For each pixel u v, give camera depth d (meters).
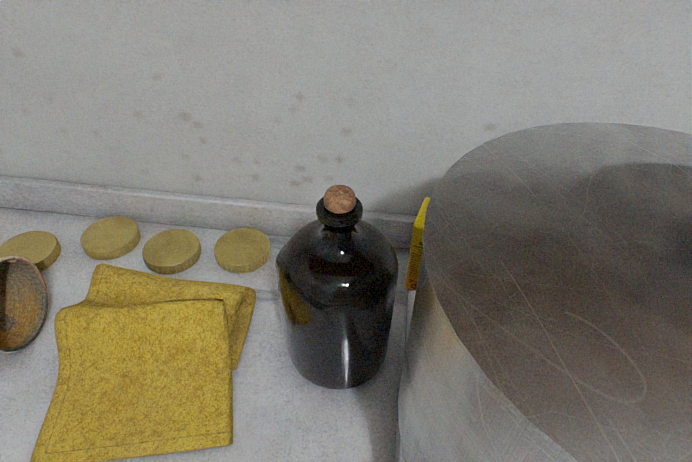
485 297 0.223
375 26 0.469
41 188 0.650
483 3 0.443
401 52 0.483
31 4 0.499
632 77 0.470
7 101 0.583
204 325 0.489
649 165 0.288
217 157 0.598
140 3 0.484
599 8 0.434
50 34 0.518
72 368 0.484
